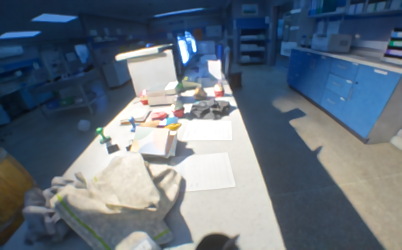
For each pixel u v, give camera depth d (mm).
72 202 261
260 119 2019
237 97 2748
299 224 823
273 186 1117
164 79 1051
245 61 5201
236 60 5767
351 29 1638
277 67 4828
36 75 4410
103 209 276
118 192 332
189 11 6488
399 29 951
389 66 943
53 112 3403
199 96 907
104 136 634
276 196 1035
